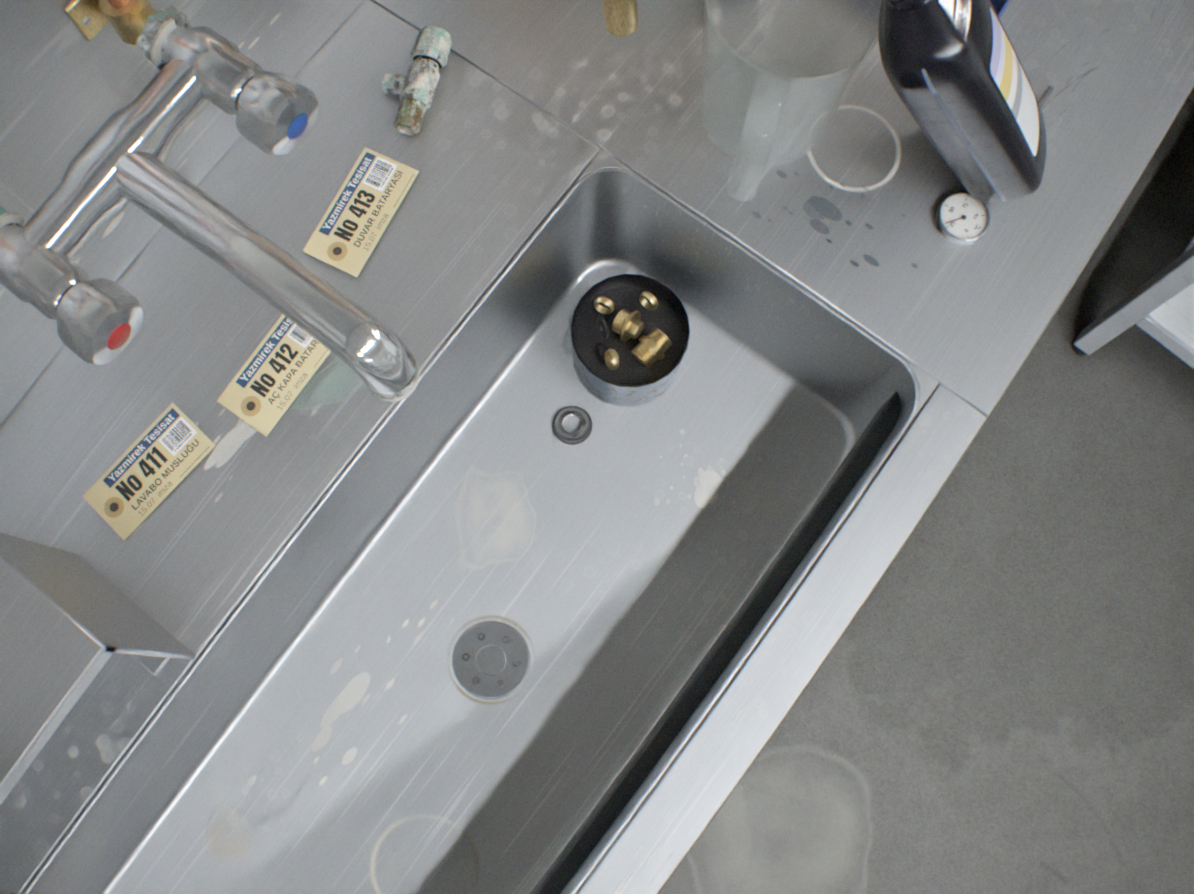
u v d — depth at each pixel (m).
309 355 0.802
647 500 0.942
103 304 0.549
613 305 0.902
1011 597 1.666
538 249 0.845
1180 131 1.825
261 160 0.835
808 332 0.865
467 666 0.912
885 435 0.829
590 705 0.908
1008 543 1.682
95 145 0.569
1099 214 0.828
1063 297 0.814
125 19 0.592
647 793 0.744
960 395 0.799
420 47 0.824
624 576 0.929
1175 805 1.601
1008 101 0.709
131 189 0.568
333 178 0.832
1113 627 1.656
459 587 0.927
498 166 0.833
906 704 1.635
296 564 0.813
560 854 0.798
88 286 0.553
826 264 0.818
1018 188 0.785
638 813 0.741
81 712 0.753
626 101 0.844
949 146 0.743
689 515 0.939
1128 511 1.692
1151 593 1.666
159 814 0.886
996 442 1.714
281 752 0.900
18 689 0.599
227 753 0.900
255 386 0.797
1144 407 1.726
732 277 0.870
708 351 0.968
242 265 0.551
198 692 0.794
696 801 0.743
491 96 0.845
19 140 0.628
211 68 0.581
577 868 0.767
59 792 0.742
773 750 1.622
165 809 0.888
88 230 0.577
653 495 0.943
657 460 0.949
